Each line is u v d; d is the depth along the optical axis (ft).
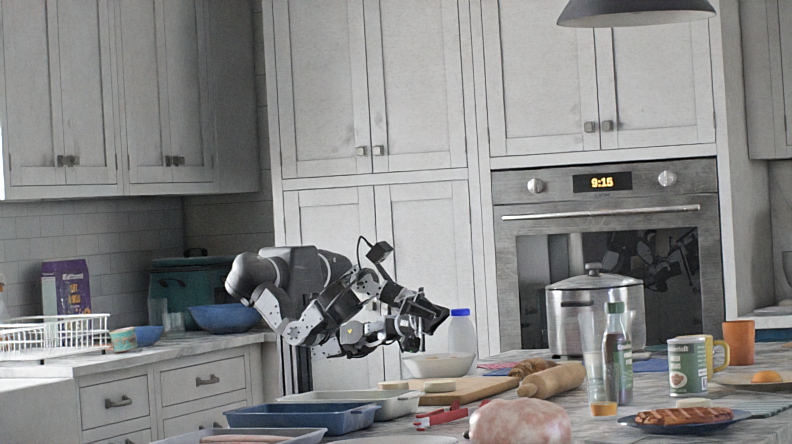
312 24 21.534
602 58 20.219
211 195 24.363
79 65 20.287
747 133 20.631
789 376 12.745
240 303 22.488
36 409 17.342
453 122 20.892
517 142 20.617
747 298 20.227
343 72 21.406
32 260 21.236
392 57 21.172
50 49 19.723
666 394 12.543
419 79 21.057
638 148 20.101
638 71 20.099
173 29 22.225
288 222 21.698
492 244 20.764
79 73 20.280
